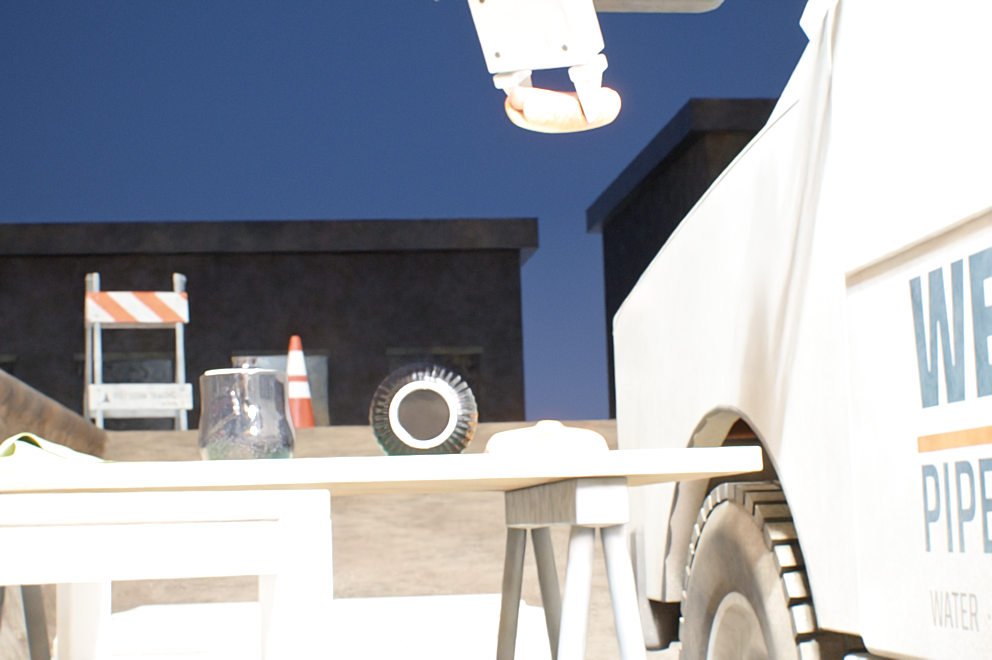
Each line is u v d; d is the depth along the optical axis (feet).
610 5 6.675
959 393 5.646
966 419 5.596
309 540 3.343
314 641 3.323
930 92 5.858
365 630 9.027
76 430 26.805
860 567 6.653
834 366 6.984
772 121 7.802
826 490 7.112
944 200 5.700
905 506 6.160
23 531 3.057
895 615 6.277
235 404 5.719
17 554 3.046
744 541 8.340
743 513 8.481
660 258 10.148
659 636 10.669
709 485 11.423
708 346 9.043
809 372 7.317
